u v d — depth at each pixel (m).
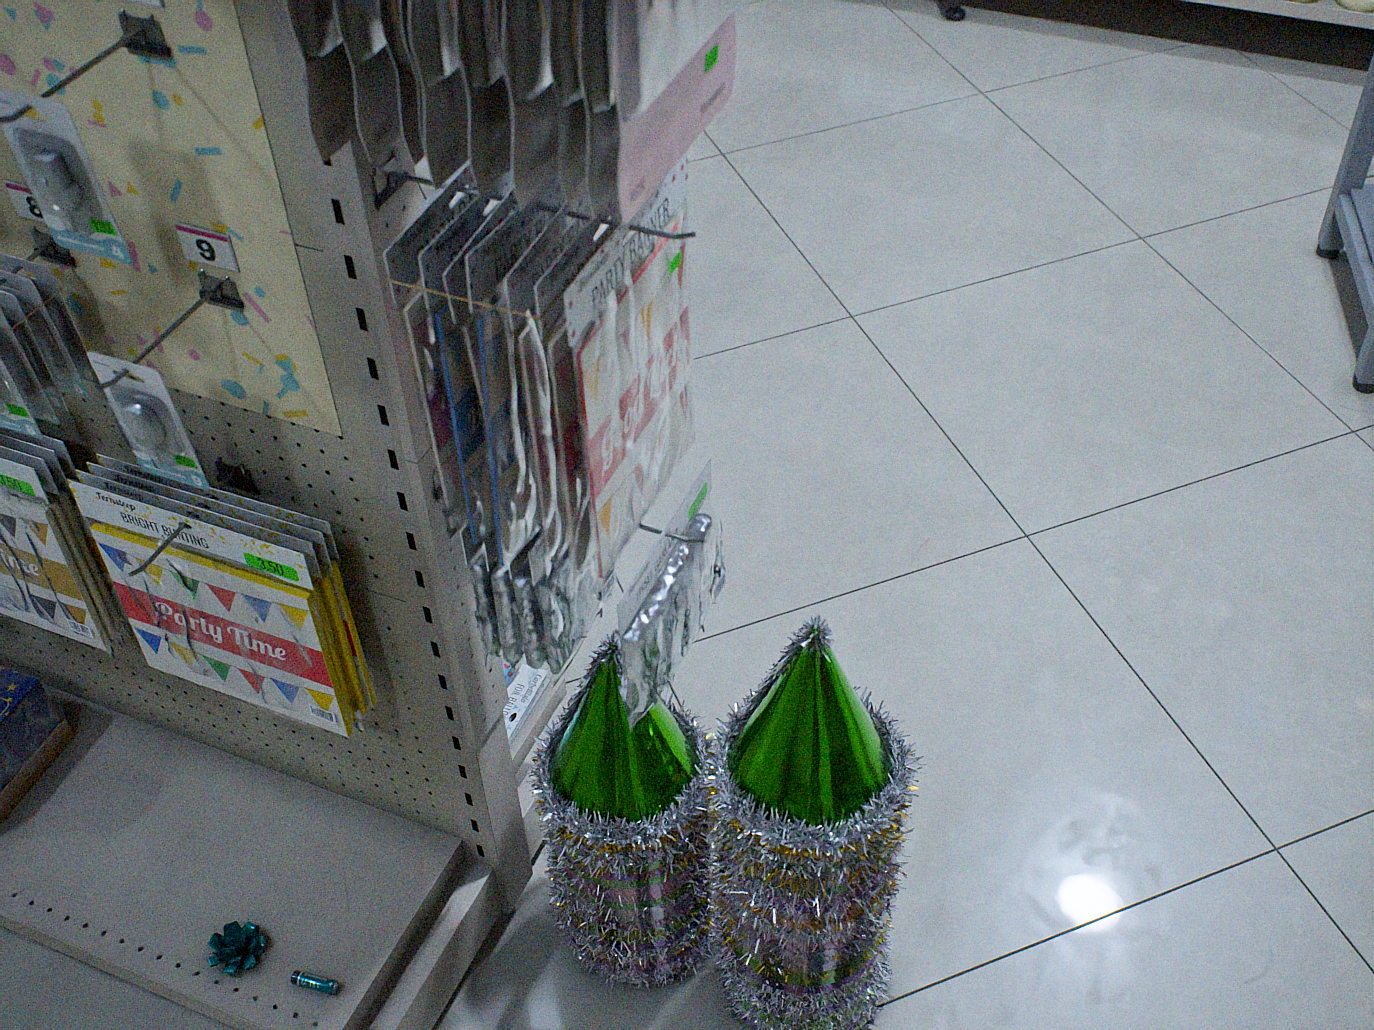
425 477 1.314
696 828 1.618
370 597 1.472
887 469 2.407
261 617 1.422
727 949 1.651
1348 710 2.040
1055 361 2.589
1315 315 2.660
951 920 1.831
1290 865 1.872
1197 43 3.377
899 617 2.182
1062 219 2.896
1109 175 3.001
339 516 1.403
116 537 1.433
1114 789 1.959
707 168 3.062
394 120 1.038
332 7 0.979
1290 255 2.791
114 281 1.305
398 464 1.314
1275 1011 1.735
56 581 1.541
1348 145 2.641
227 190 1.171
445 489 1.219
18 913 1.679
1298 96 3.199
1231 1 3.187
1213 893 1.847
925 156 3.071
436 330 1.137
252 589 1.395
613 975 1.770
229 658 1.500
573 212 1.084
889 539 2.295
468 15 0.907
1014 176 3.009
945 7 3.536
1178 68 3.299
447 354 1.102
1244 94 3.212
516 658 1.382
